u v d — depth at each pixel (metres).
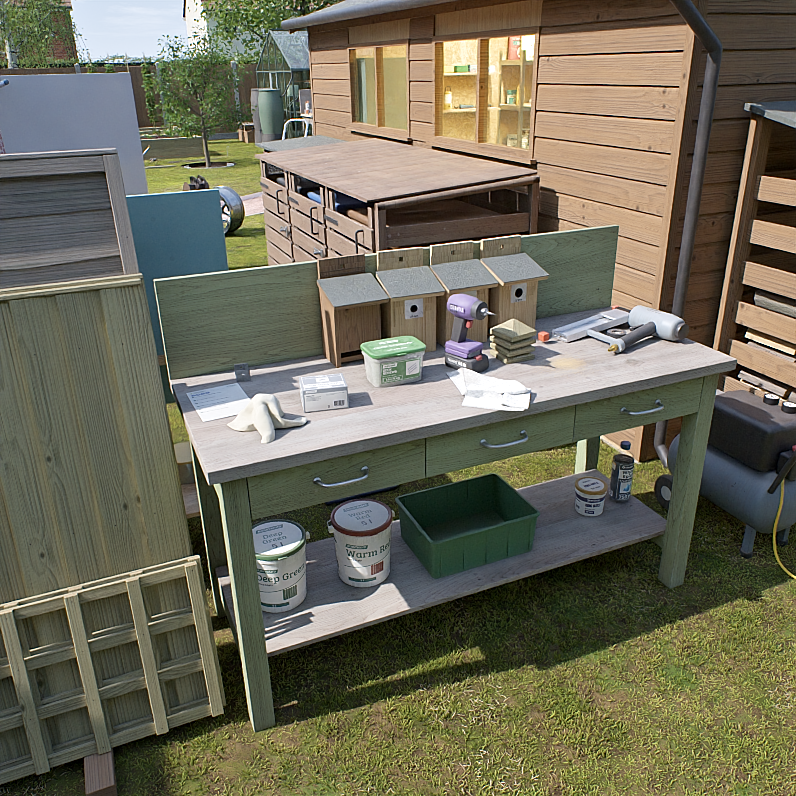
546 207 3.695
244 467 1.711
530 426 2.054
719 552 2.773
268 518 3.049
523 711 2.116
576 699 2.152
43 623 1.901
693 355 2.278
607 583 2.626
